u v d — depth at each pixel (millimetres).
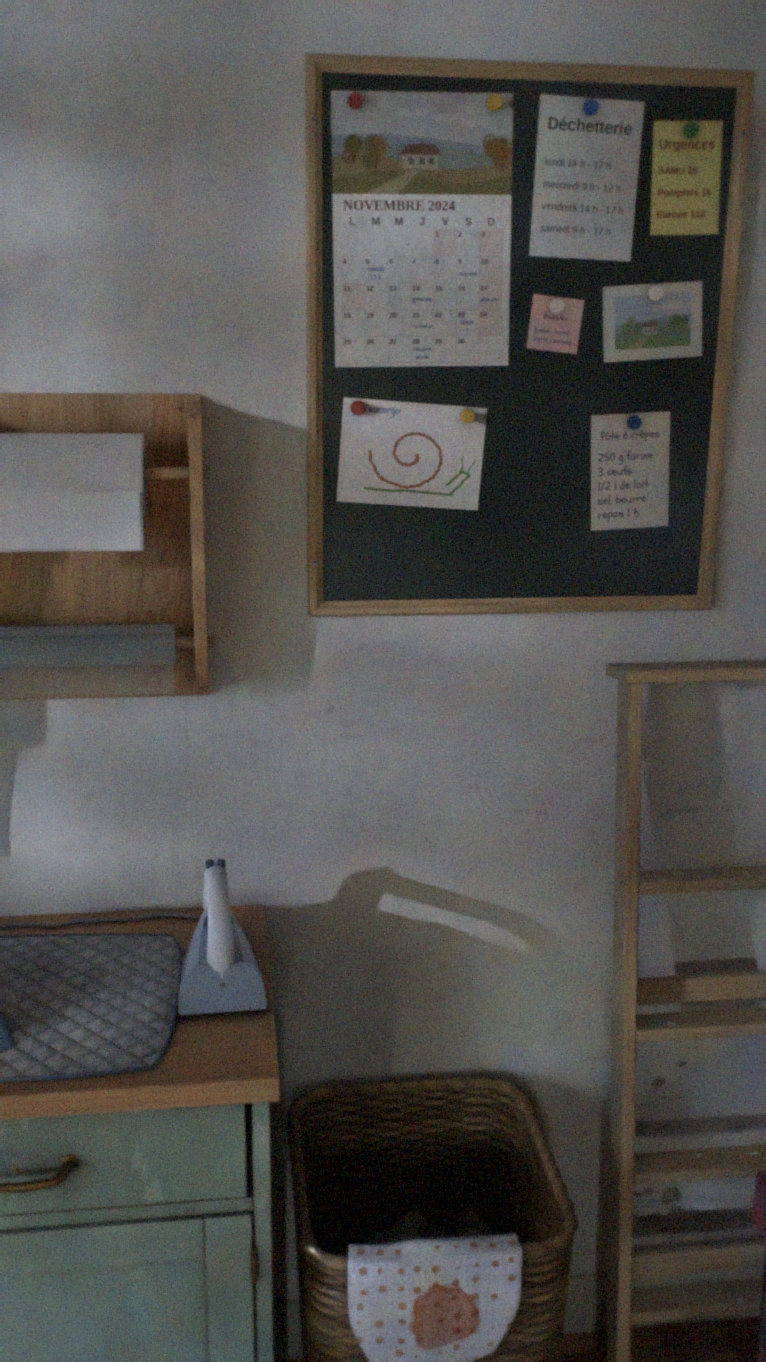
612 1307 2001
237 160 1679
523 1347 1723
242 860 1944
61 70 1623
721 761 2004
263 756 1904
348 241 1715
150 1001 1642
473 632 1895
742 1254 2063
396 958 2023
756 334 1830
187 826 1918
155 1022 1593
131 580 1795
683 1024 1934
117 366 1728
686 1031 1922
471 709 1927
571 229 1748
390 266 1731
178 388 1747
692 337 1810
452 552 1849
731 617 1942
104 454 1613
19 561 1767
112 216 1677
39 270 1683
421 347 1764
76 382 1727
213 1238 1558
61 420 1724
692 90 1721
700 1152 2007
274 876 1958
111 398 1725
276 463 1791
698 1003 2118
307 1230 1700
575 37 1692
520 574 1871
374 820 1955
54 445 1611
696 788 2011
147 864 1926
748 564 1922
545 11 1679
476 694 1922
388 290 1739
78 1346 1583
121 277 1699
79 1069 1491
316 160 1678
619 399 1821
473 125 1696
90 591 1791
